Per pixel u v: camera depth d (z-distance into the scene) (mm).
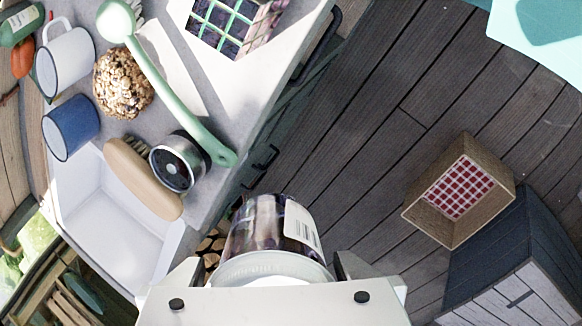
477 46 1018
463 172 1275
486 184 1257
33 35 482
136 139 488
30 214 898
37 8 415
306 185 1640
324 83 1328
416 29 1080
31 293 1272
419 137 1291
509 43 313
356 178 1508
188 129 393
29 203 896
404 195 1456
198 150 424
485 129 1159
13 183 784
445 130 1231
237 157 415
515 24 297
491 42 986
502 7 294
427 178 1274
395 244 1623
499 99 1077
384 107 1284
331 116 1395
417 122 1263
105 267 911
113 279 928
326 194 1621
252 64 347
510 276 901
